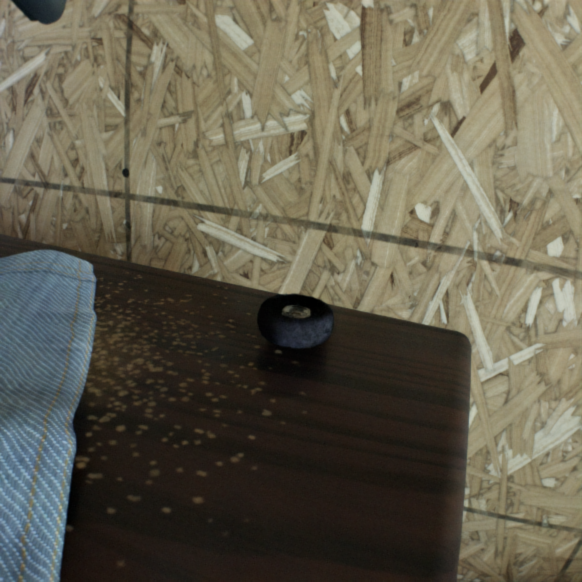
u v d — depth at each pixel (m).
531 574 0.372
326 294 0.342
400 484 0.108
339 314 0.191
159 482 0.101
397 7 0.265
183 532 0.089
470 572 0.390
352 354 0.163
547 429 0.324
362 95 0.289
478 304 0.311
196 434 0.117
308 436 0.121
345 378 0.148
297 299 0.169
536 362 0.311
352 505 0.101
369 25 0.273
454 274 0.310
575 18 0.235
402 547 0.090
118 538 0.085
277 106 0.308
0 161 0.399
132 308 0.179
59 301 0.167
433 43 0.266
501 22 0.250
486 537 0.372
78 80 0.346
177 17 0.306
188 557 0.084
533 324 0.304
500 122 0.270
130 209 0.370
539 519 0.351
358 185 0.310
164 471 0.104
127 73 0.331
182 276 0.213
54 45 0.342
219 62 0.309
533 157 0.271
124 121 0.345
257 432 0.121
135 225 0.373
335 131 0.302
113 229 0.381
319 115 0.302
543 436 0.327
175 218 0.360
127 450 0.109
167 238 0.368
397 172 0.299
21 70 0.359
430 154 0.289
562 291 0.291
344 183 0.312
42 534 0.078
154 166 0.350
